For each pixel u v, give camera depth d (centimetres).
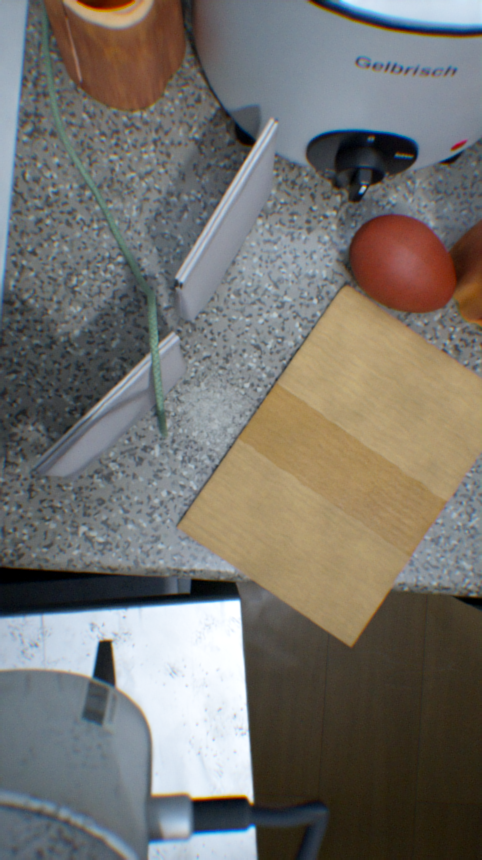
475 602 83.4
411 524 51.2
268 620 141.1
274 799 139.6
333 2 33.3
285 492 50.8
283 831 139.4
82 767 17.6
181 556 50.6
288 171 52.3
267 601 141.3
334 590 50.7
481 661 143.0
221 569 50.7
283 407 51.0
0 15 51.1
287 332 51.8
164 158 51.9
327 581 50.7
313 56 37.7
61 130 51.0
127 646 50.6
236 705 50.8
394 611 142.5
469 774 141.9
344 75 38.4
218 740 50.6
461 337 52.4
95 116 51.7
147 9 42.5
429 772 141.5
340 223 52.3
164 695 50.6
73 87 51.7
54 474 43.0
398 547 51.1
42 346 50.8
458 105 41.2
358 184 45.7
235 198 41.2
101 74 48.0
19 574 124.3
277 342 51.7
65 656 50.3
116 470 50.7
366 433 51.3
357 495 51.1
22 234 51.1
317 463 51.0
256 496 50.6
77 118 51.7
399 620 142.5
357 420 51.3
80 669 50.3
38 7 51.9
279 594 50.5
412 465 51.4
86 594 114.9
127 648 50.6
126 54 45.2
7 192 50.5
